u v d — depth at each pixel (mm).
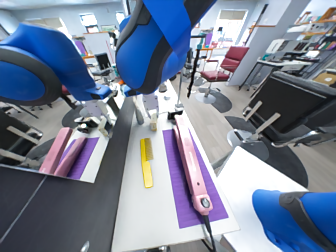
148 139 375
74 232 112
